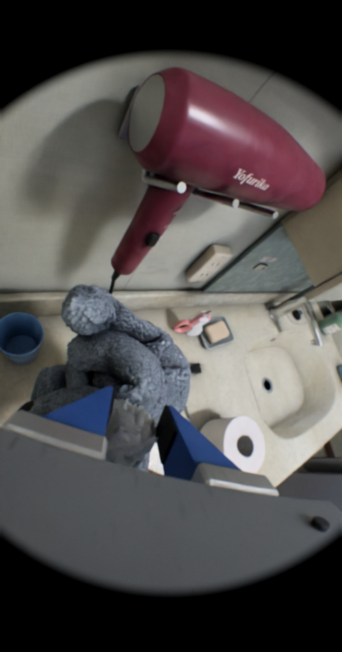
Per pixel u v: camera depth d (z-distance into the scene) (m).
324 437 0.729
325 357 0.917
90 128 0.187
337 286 0.340
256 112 0.148
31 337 0.425
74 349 0.242
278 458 0.602
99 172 0.232
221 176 0.165
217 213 0.346
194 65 0.156
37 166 0.204
